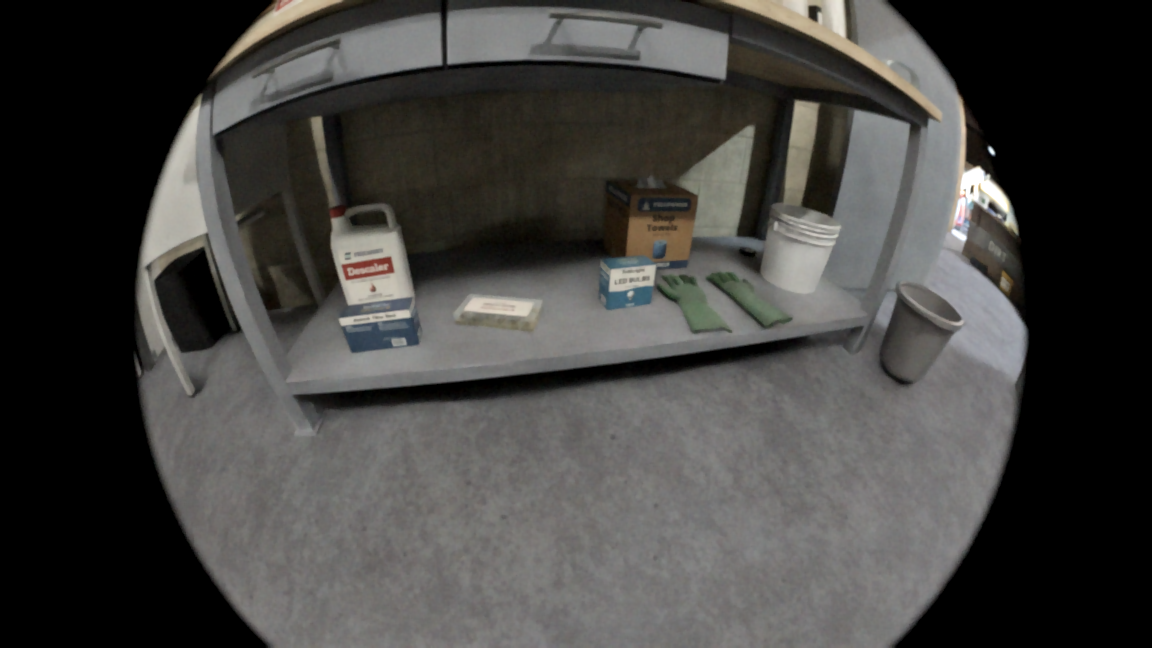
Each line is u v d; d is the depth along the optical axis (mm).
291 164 946
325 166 995
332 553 492
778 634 397
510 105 1051
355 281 804
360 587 451
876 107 735
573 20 412
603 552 559
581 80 662
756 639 399
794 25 412
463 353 754
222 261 459
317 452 682
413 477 666
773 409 850
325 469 648
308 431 724
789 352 1059
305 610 375
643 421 825
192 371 835
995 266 2139
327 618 379
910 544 464
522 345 785
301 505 560
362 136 980
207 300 932
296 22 274
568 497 654
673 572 523
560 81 688
